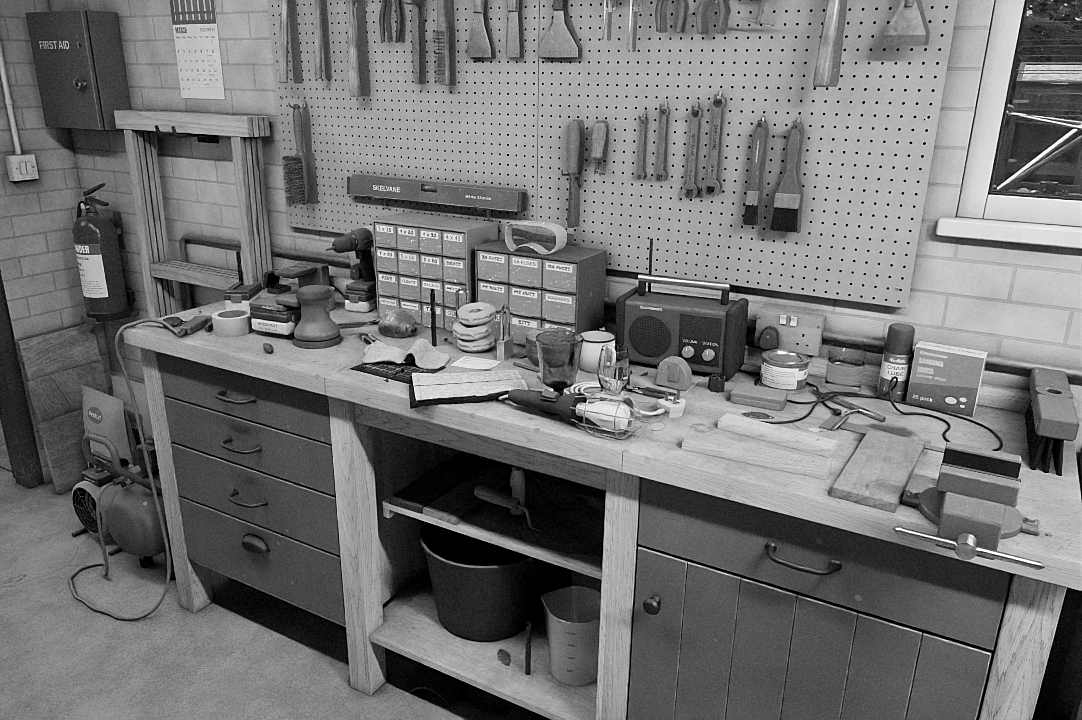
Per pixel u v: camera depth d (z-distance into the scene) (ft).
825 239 5.892
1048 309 5.389
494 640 6.822
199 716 6.813
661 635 5.315
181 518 7.765
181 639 7.736
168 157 9.318
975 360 5.386
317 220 8.326
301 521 6.859
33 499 10.227
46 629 7.851
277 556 7.167
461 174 7.297
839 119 5.622
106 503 8.987
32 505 10.086
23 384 10.157
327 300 6.715
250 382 6.682
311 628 7.912
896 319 5.880
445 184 7.412
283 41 7.661
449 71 6.964
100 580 8.617
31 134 9.707
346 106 7.729
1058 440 4.736
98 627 7.888
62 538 9.382
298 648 7.635
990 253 5.466
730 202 6.160
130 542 8.256
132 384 10.429
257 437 6.838
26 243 9.874
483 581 6.504
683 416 5.450
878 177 5.602
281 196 8.599
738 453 4.802
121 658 7.475
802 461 4.687
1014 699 4.275
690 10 5.914
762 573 4.817
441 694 6.964
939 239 5.595
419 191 7.463
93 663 7.408
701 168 6.198
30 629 7.848
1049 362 5.472
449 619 6.828
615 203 6.632
